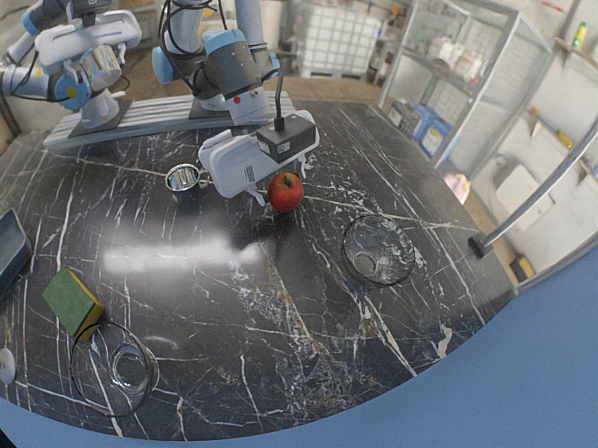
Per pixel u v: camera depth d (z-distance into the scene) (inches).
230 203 16.59
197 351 9.30
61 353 5.96
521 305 10.39
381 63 122.50
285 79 116.27
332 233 16.32
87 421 3.99
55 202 12.45
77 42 7.90
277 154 10.30
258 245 14.66
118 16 9.76
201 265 12.86
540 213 45.78
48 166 14.60
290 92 104.56
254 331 10.81
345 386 9.24
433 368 9.56
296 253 14.74
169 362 8.43
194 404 7.21
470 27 60.33
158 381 7.49
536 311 7.52
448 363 9.08
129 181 15.99
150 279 11.34
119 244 12.21
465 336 11.52
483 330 11.15
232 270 13.10
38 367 4.40
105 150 17.85
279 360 9.90
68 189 13.72
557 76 35.47
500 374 4.63
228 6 139.44
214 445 5.47
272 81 111.65
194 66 16.81
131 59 125.69
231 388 8.33
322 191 19.06
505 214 61.26
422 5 175.70
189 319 10.42
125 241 12.50
